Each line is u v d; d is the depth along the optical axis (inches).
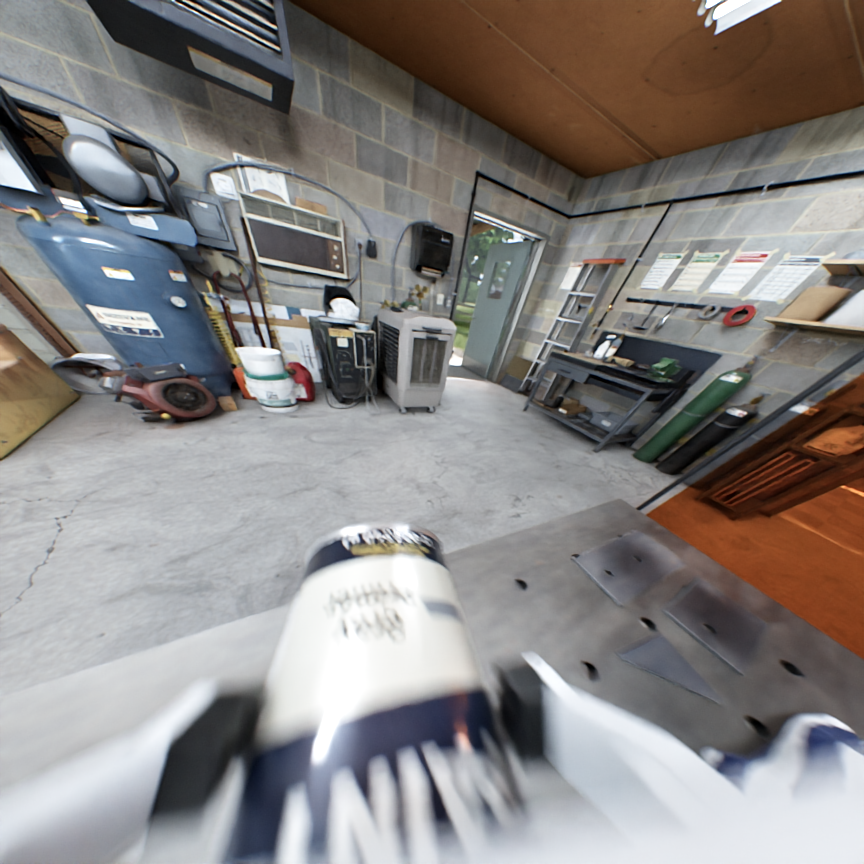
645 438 103.56
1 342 56.04
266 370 72.87
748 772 6.79
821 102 54.27
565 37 51.32
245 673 7.49
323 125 67.87
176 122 59.85
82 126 45.85
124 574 36.46
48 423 61.03
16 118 47.59
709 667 9.74
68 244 50.72
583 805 6.45
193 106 59.28
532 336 139.12
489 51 57.10
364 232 86.74
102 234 52.04
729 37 46.16
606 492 75.65
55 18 47.92
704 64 51.34
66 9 47.74
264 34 43.19
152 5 37.27
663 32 47.33
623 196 90.93
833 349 63.04
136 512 45.01
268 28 42.11
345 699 2.23
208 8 40.98
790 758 7.01
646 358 96.14
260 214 72.96
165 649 7.64
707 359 82.05
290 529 47.22
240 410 81.18
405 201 84.92
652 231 86.53
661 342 90.75
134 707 6.60
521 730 2.35
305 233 79.26
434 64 62.93
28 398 58.06
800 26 42.80
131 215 53.94
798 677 9.97
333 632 2.78
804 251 63.13
